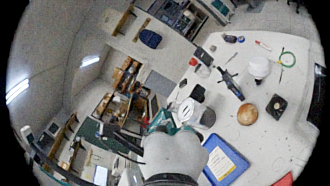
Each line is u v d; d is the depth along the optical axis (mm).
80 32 1377
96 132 2159
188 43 2014
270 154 142
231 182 188
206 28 2888
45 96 941
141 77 2239
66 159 883
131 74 4492
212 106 530
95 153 1611
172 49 2004
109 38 1659
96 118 2548
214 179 264
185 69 2225
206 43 911
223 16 1778
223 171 261
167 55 2033
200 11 3108
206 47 879
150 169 78
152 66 2060
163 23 1766
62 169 150
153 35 1646
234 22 1697
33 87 528
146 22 1682
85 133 1862
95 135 2054
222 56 631
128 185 229
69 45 1324
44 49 623
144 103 4322
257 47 375
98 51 3110
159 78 2325
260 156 175
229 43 609
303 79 99
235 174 210
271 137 177
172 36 1901
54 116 1367
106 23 1357
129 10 1366
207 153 104
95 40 2427
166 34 1864
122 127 2876
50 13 383
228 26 1861
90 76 3456
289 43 172
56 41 861
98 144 1891
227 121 399
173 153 90
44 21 351
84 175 918
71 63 1552
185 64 2180
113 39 1687
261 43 341
